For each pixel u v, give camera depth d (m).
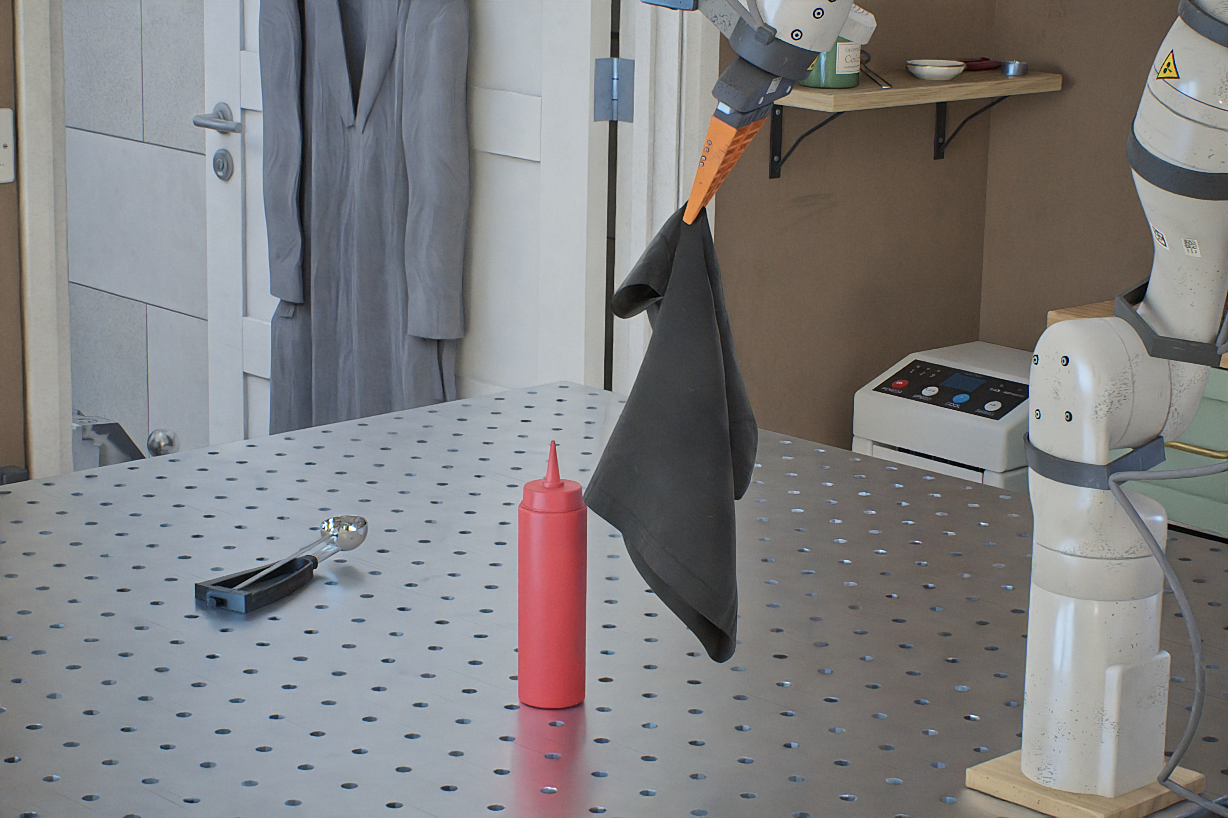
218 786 1.973
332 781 1.987
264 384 4.714
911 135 4.269
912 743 2.089
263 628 2.332
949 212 4.361
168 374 5.142
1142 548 1.918
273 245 4.508
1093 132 4.238
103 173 5.215
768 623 2.374
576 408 3.148
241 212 4.681
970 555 2.592
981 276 4.441
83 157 5.261
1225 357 3.481
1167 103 1.788
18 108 3.215
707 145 1.992
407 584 2.468
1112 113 4.206
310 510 2.699
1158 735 1.971
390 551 2.566
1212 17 1.762
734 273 4.064
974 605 2.437
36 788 1.962
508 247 4.181
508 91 4.128
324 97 4.362
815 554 2.585
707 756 2.053
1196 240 1.834
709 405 2.034
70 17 5.228
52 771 1.995
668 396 2.047
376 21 4.244
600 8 3.971
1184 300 1.884
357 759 2.032
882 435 4.112
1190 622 1.854
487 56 4.157
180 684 2.187
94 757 2.025
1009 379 4.060
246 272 4.708
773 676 2.236
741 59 1.962
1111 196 4.229
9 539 2.579
